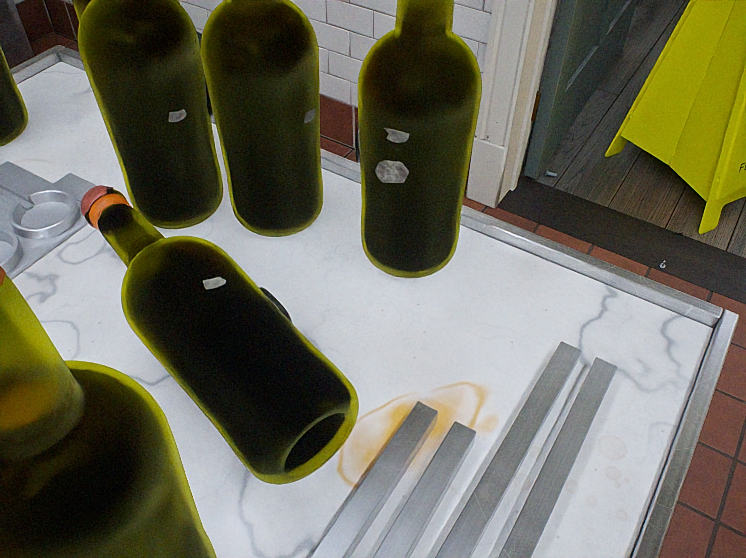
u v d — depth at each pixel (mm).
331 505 421
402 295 542
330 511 419
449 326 521
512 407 472
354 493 410
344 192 629
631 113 1996
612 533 411
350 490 428
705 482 1393
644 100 1944
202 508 419
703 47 1731
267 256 570
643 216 1955
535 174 2035
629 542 408
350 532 394
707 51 1726
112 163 654
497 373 491
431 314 529
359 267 563
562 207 1971
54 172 644
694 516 1343
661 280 1782
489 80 1717
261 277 553
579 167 2109
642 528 412
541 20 1632
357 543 401
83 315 524
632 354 504
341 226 597
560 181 2061
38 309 527
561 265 567
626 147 2184
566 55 1770
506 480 417
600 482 434
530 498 409
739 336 1656
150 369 490
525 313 530
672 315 531
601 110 2329
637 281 539
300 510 419
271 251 574
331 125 2152
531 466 441
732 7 1629
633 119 2003
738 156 1778
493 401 475
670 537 1313
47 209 601
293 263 565
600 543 407
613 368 476
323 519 415
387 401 474
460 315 528
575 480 435
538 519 400
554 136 2049
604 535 411
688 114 1846
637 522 416
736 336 1656
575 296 543
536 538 393
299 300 537
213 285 435
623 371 494
